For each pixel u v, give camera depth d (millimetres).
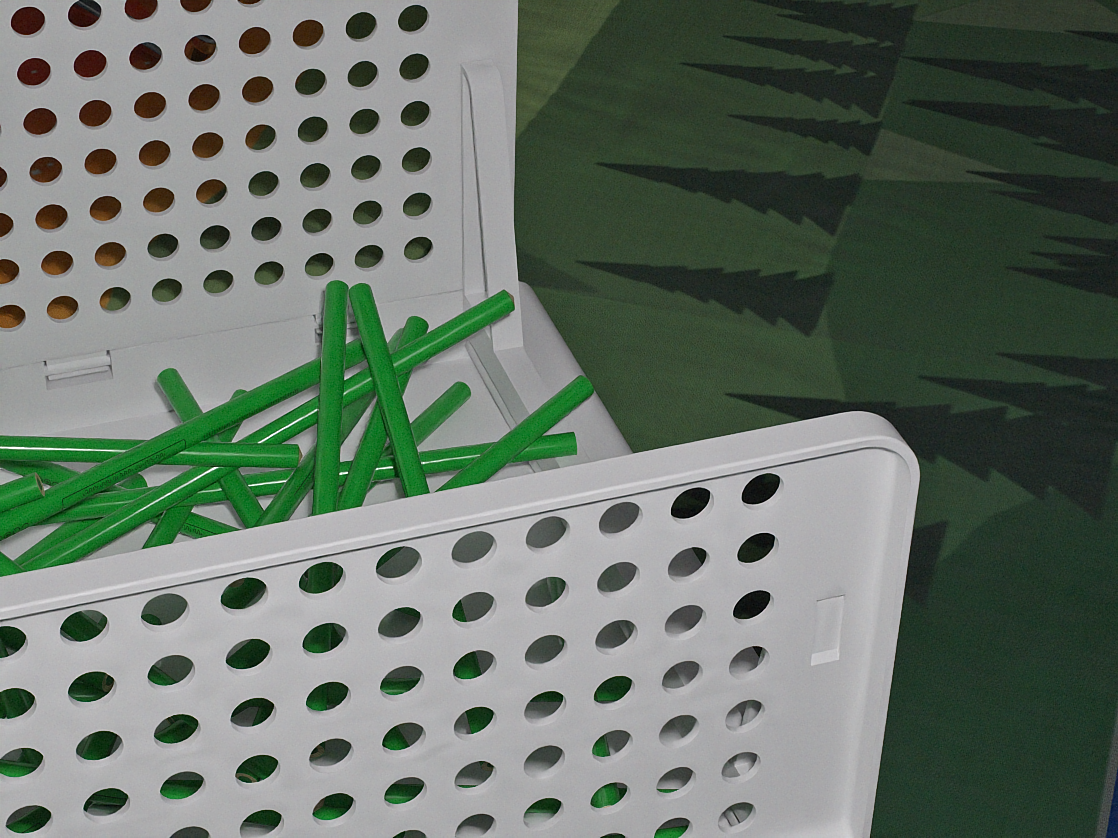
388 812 599
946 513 842
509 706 592
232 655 743
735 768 684
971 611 801
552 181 1017
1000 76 1096
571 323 932
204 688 558
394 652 570
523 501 548
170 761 566
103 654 543
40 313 826
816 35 1125
